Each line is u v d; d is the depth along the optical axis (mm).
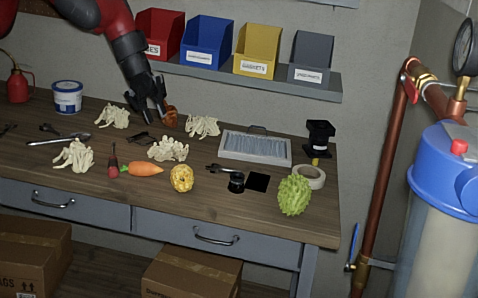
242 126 1804
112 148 1479
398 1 1558
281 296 1943
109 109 1698
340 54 1654
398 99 965
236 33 1699
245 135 1683
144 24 1656
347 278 1970
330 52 1637
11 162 1352
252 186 1376
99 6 1114
